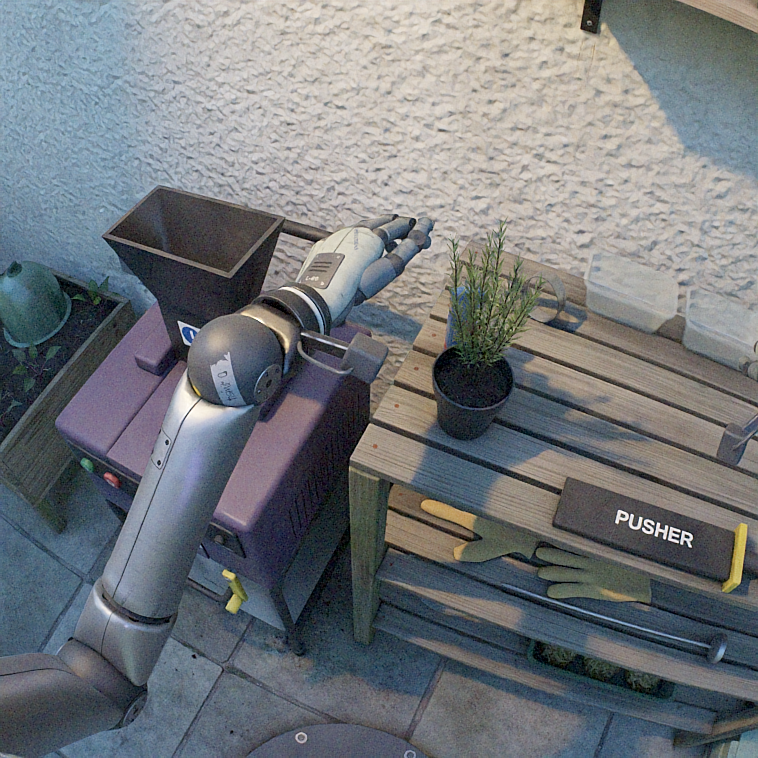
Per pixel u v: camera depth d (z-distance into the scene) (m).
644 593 0.892
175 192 0.778
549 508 0.645
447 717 1.227
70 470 1.619
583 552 0.618
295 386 0.899
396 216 0.582
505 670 1.119
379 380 1.378
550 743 1.171
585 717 1.206
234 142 1.041
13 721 0.270
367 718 1.227
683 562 0.576
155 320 0.982
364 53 0.806
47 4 0.933
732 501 0.641
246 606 1.258
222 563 0.949
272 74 0.897
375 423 0.729
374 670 1.304
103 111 1.112
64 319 1.486
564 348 0.794
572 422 0.718
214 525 0.787
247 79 0.923
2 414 1.286
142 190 1.250
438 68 0.777
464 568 0.946
